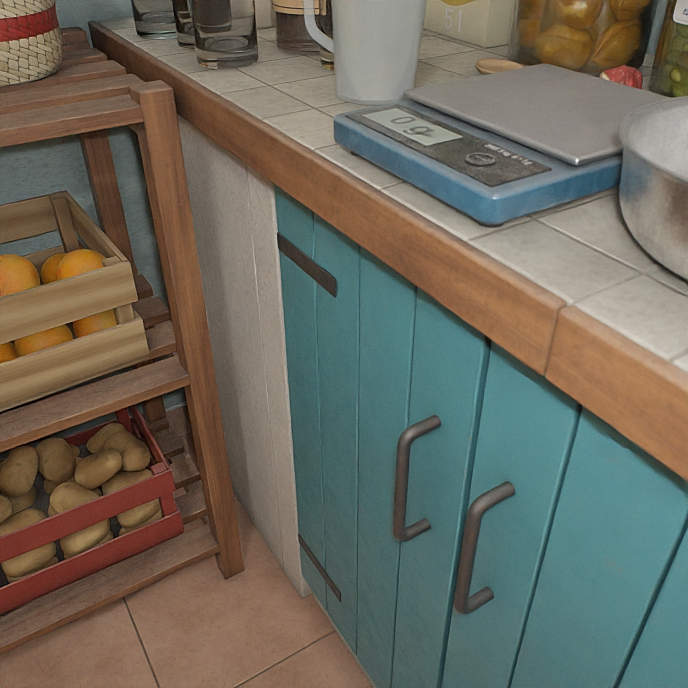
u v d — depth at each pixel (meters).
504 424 0.525
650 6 0.728
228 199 0.898
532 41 0.756
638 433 0.348
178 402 1.524
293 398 0.919
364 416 0.741
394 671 0.913
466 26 0.894
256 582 1.246
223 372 1.192
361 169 0.539
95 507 1.072
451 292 0.450
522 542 0.554
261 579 1.251
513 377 0.497
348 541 0.909
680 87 0.651
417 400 0.629
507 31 0.876
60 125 0.720
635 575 0.451
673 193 0.336
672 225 0.344
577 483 0.473
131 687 1.091
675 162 0.446
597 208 0.474
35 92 0.803
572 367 0.374
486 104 0.545
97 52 0.968
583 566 0.496
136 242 1.281
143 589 1.237
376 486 0.772
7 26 0.779
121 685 1.094
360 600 0.942
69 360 0.926
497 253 0.422
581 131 0.489
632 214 0.375
